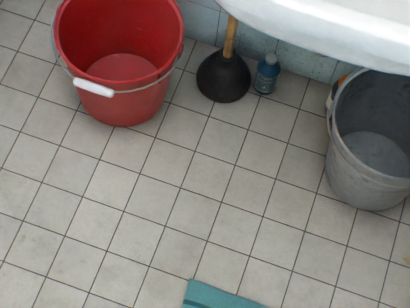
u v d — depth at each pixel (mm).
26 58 1971
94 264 1754
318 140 1925
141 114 1857
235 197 1846
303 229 1823
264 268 1776
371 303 1758
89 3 1808
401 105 1829
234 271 1768
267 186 1864
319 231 1823
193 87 1966
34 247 1762
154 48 1931
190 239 1794
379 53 1103
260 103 1959
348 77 1711
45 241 1769
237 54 1923
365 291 1769
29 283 1726
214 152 1893
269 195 1854
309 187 1870
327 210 1847
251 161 1889
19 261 1746
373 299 1762
